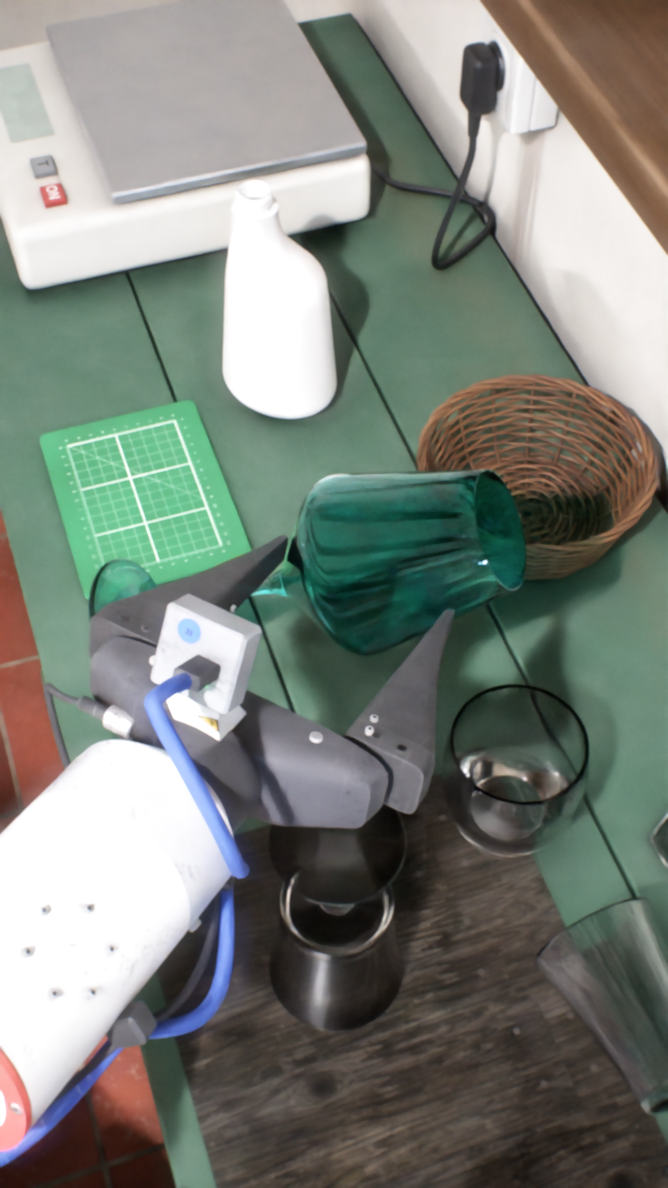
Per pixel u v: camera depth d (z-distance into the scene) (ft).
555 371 3.992
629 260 3.628
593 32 1.936
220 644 1.794
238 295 3.580
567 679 3.360
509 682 3.355
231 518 3.649
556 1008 2.872
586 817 3.138
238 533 3.619
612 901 3.017
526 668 3.379
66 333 4.086
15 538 3.622
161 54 4.415
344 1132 2.724
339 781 1.943
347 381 3.967
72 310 4.145
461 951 2.946
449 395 3.934
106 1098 5.676
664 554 3.591
